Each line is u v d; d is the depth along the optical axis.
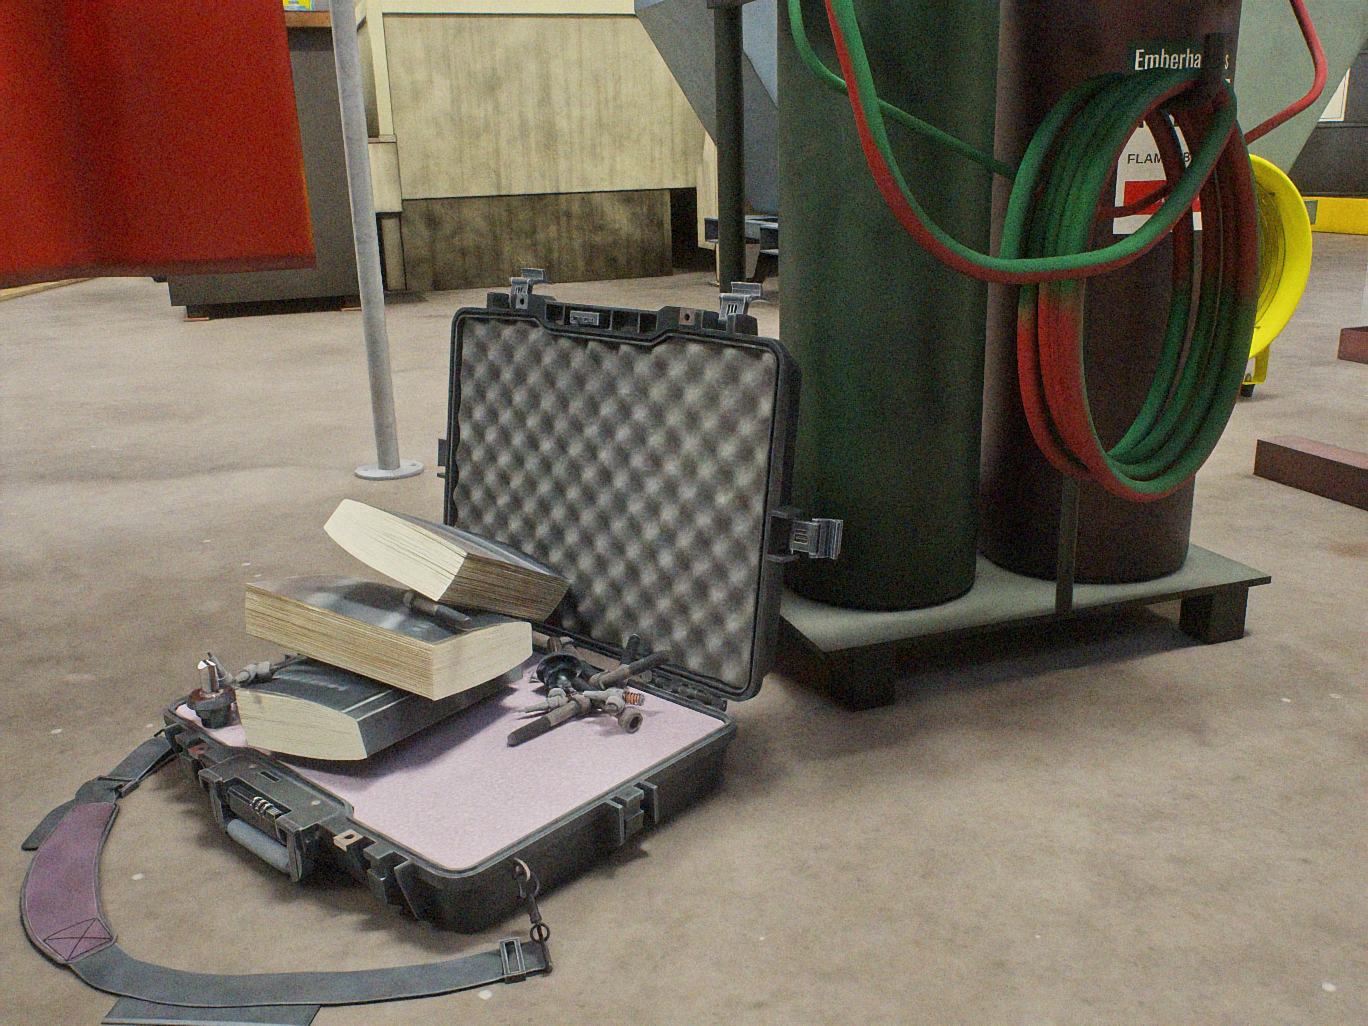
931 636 1.009
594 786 0.801
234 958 0.718
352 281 3.603
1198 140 0.915
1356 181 5.269
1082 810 0.849
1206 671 1.060
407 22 3.821
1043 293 0.863
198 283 3.467
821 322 1.005
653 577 0.947
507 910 0.747
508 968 0.694
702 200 4.183
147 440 2.042
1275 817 0.833
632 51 4.071
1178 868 0.779
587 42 4.015
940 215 0.964
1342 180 5.292
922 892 0.762
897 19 0.916
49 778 0.934
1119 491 0.903
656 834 0.834
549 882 0.771
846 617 1.048
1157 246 1.016
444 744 0.864
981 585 1.113
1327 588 1.241
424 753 0.852
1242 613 1.117
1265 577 1.114
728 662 0.906
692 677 0.923
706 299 3.655
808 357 1.024
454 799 0.790
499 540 1.064
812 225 0.989
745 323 0.877
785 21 0.973
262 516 1.594
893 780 0.895
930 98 0.935
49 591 1.340
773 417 0.854
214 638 1.196
